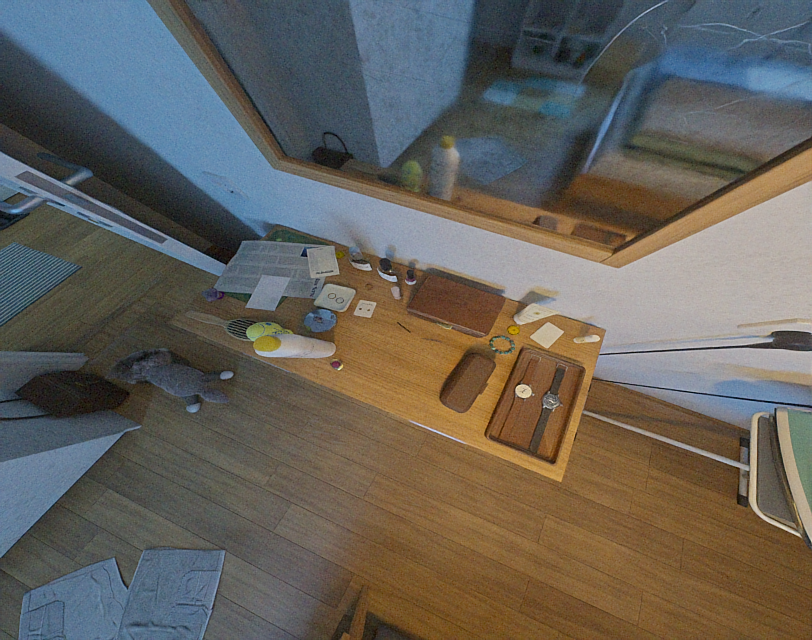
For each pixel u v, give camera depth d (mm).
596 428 1211
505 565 997
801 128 161
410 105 239
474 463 1141
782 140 170
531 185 278
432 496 1087
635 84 169
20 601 928
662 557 1015
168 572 965
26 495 883
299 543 1012
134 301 1446
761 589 981
